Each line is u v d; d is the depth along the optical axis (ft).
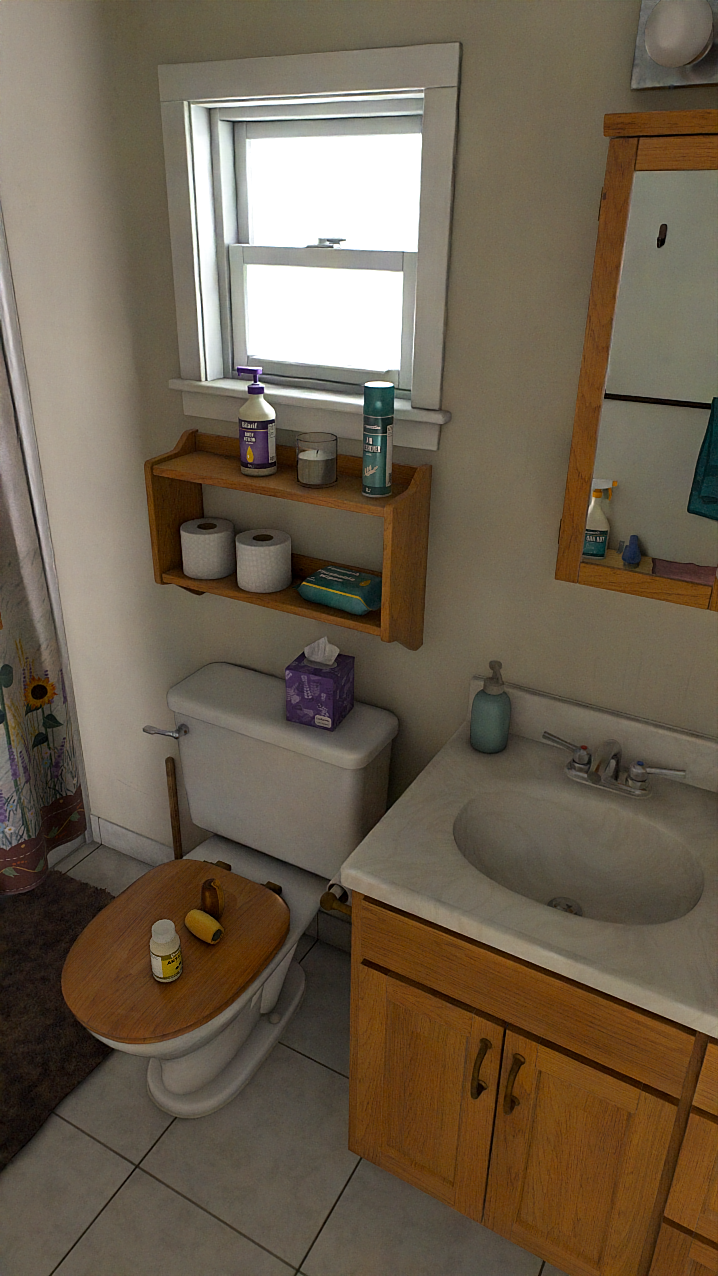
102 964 5.673
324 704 5.998
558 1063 4.411
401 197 5.367
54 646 7.848
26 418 7.063
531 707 5.730
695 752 5.281
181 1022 5.303
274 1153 6.042
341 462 5.782
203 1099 6.267
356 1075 5.383
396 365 5.643
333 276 5.628
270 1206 5.729
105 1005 5.389
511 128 4.568
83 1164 5.968
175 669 7.412
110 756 8.324
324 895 5.117
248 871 6.708
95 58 5.613
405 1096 5.130
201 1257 5.455
